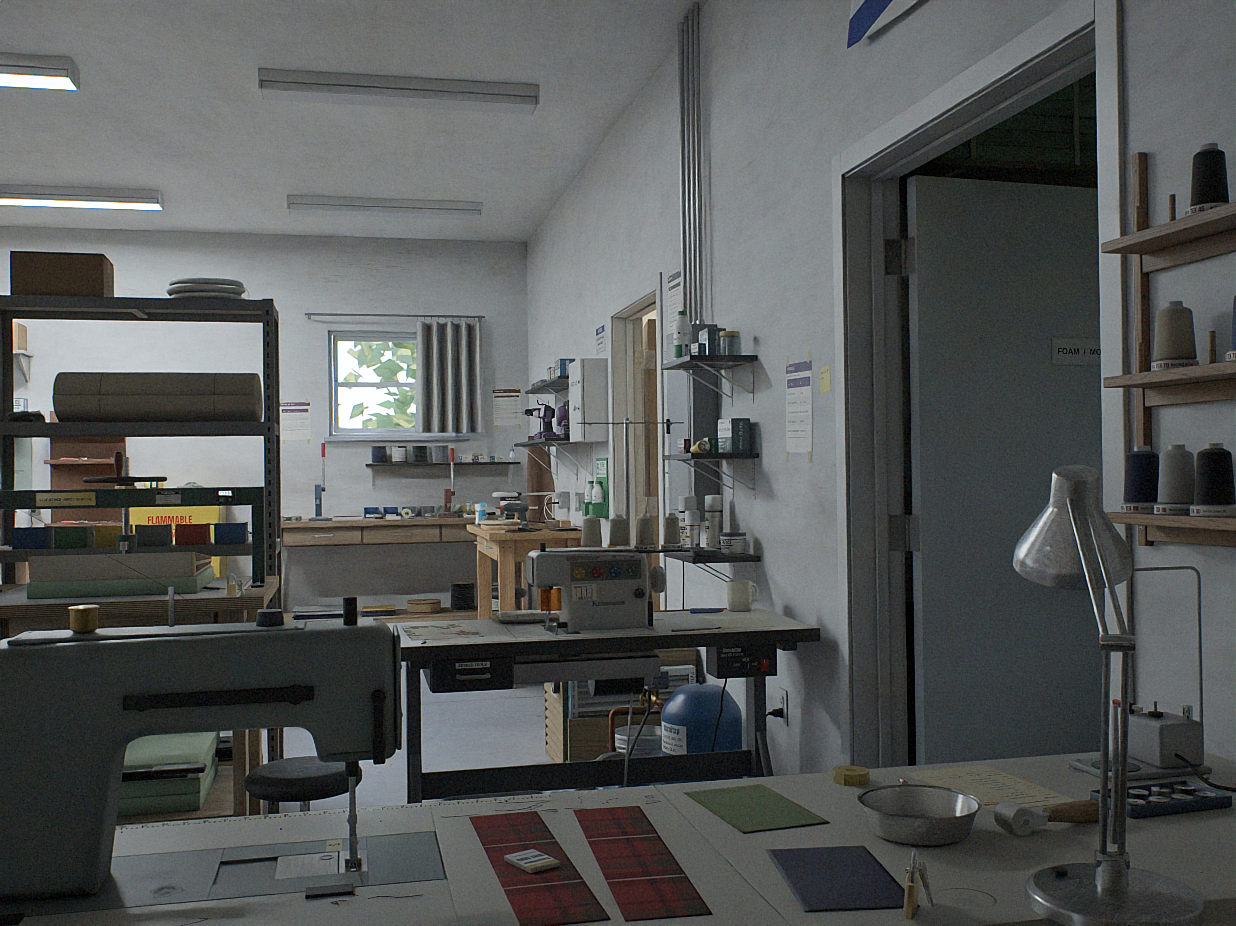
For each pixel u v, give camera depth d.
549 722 4.932
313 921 1.200
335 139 6.311
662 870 1.336
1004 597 3.343
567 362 6.920
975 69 2.582
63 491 3.689
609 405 6.261
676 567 5.056
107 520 8.450
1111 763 1.744
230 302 4.223
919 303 3.268
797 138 3.641
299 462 8.772
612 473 6.211
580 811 1.573
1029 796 1.617
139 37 4.814
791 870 1.330
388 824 1.530
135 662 1.288
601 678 3.321
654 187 5.342
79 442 8.413
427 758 5.066
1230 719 1.873
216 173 6.982
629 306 5.845
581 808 1.589
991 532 3.332
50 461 8.201
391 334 9.022
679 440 4.305
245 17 4.620
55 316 4.402
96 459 8.268
